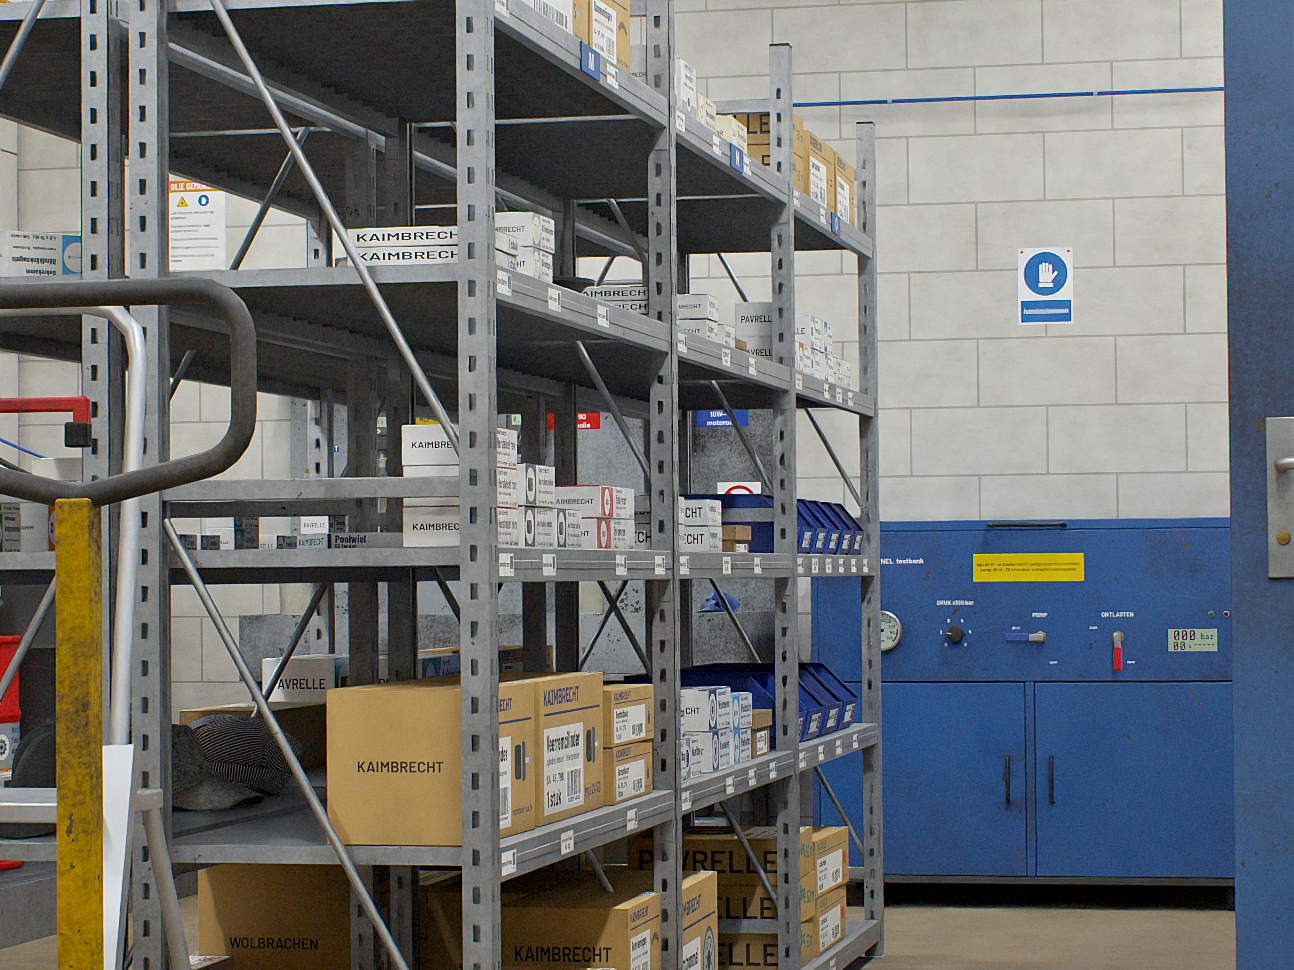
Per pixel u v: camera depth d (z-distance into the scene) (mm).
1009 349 9540
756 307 6739
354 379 5597
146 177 4416
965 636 8915
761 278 9701
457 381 6237
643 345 5297
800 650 9647
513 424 9751
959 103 9589
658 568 5362
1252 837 4062
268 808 5110
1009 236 9549
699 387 6963
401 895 5560
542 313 4630
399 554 4376
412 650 5579
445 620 9350
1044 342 9519
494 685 4319
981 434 9551
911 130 9617
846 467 9633
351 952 5576
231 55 4757
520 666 7650
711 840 6727
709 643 9186
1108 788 8823
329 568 5178
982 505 9545
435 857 4355
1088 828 8832
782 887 6635
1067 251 9508
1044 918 8640
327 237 6884
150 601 4400
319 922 6054
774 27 9712
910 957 7796
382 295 4614
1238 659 4072
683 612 7917
